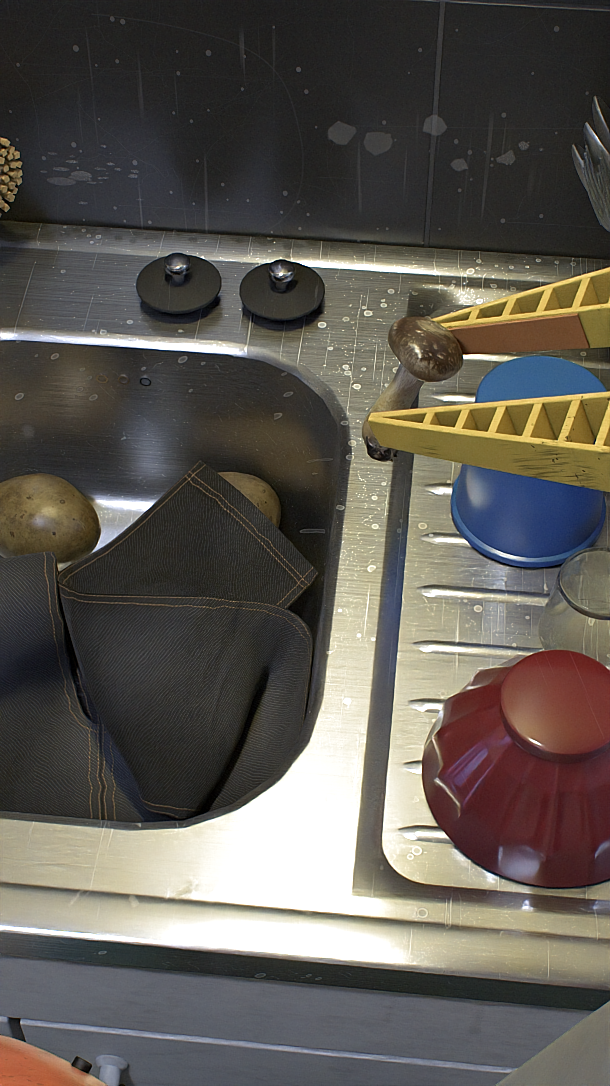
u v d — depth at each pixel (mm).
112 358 1166
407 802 916
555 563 1022
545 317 643
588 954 848
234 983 915
